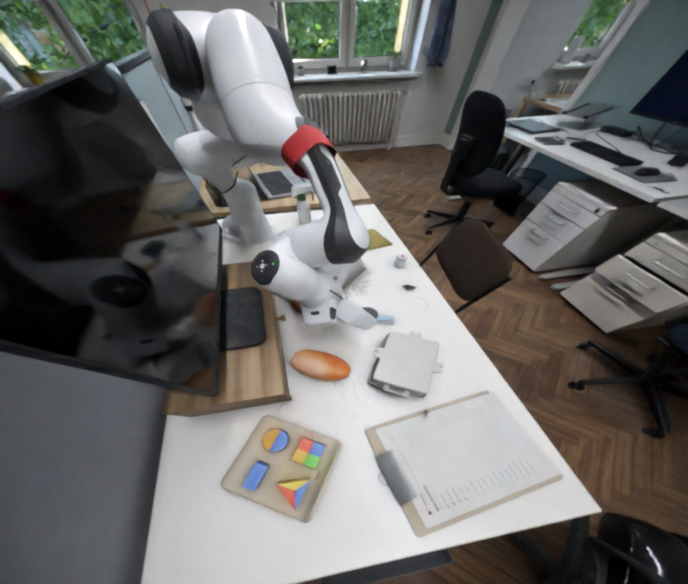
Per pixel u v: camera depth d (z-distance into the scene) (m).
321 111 2.843
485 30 2.486
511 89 3.055
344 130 3.060
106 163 0.256
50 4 2.050
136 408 0.490
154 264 0.287
